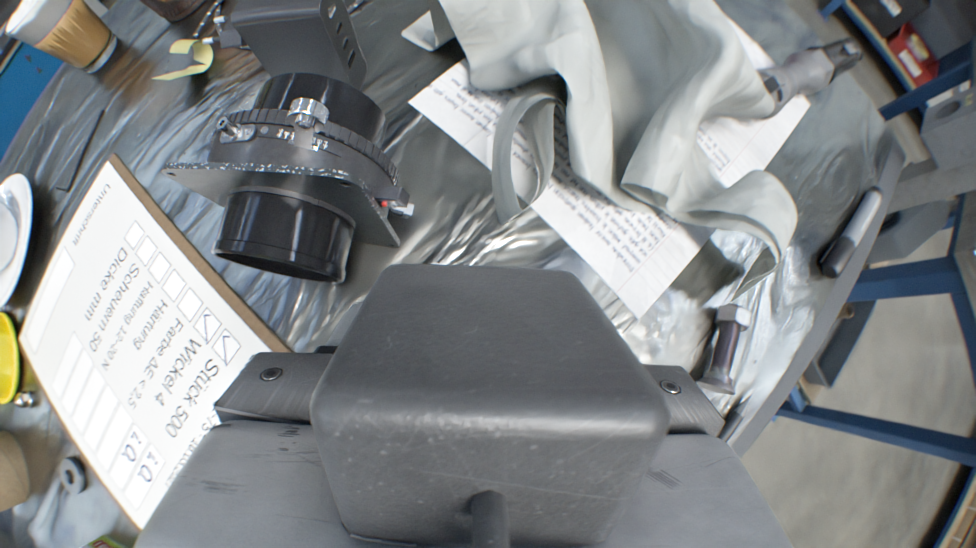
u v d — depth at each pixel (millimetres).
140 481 234
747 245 208
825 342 838
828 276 200
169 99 219
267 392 62
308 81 131
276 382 65
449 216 217
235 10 131
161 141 221
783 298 209
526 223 215
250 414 59
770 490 1049
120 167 221
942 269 264
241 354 223
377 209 151
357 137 135
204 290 222
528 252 216
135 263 224
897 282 358
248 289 225
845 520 1038
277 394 62
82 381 232
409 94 213
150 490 234
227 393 62
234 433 52
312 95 132
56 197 229
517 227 215
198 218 224
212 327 223
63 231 230
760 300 210
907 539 1020
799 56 163
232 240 137
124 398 230
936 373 966
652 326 215
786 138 199
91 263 226
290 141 121
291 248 143
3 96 546
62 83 222
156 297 224
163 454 231
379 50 211
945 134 132
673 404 61
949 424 971
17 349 234
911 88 732
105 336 228
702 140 204
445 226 217
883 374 994
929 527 1006
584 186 211
